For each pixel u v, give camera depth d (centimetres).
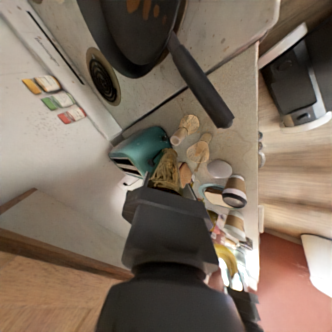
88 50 32.3
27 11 32.4
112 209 56.9
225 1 14.3
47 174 39.2
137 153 29.1
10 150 33.3
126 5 19.0
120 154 32.3
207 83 15.2
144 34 20.5
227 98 21.5
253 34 14.8
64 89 40.3
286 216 137.2
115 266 30.0
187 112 28.4
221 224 69.3
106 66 32.9
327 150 75.1
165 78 25.5
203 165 39.4
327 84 49.6
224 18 15.2
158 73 25.7
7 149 32.9
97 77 37.9
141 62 24.5
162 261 6.3
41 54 34.5
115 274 28.3
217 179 40.5
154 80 27.4
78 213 44.6
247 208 42.5
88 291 22.4
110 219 56.0
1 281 14.7
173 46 16.0
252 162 27.9
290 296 123.4
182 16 17.1
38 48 34.1
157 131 35.2
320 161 81.3
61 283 19.3
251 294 37.4
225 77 19.5
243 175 32.4
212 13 15.5
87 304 22.2
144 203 10.2
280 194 120.0
